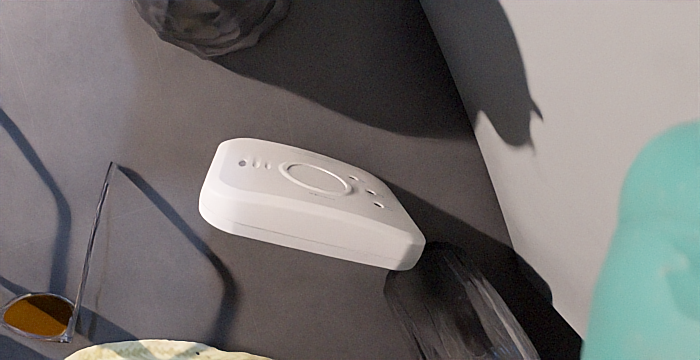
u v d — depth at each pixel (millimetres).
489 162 283
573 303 247
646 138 112
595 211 168
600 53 114
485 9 171
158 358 304
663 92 96
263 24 219
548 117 170
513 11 150
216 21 182
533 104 178
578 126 150
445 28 228
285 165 218
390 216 208
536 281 310
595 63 119
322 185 209
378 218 196
